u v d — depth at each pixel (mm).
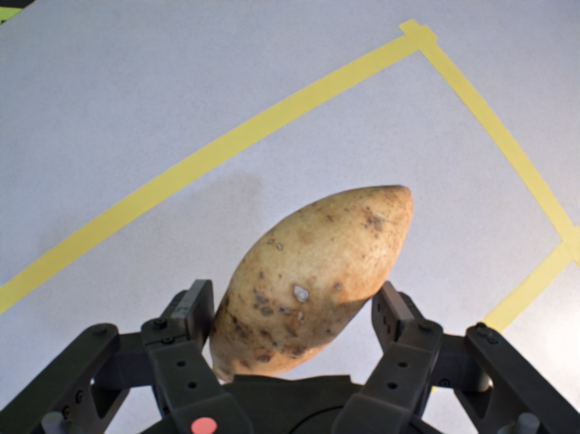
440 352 103
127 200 357
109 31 396
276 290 120
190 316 116
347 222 123
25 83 380
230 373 135
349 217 125
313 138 378
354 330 342
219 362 134
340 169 373
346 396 79
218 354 133
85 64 387
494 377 86
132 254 347
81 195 356
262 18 405
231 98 383
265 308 121
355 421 61
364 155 377
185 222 356
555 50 420
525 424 65
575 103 405
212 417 61
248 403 76
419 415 87
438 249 361
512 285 356
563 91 407
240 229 357
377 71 397
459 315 349
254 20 404
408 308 132
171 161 367
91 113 375
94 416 82
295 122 381
